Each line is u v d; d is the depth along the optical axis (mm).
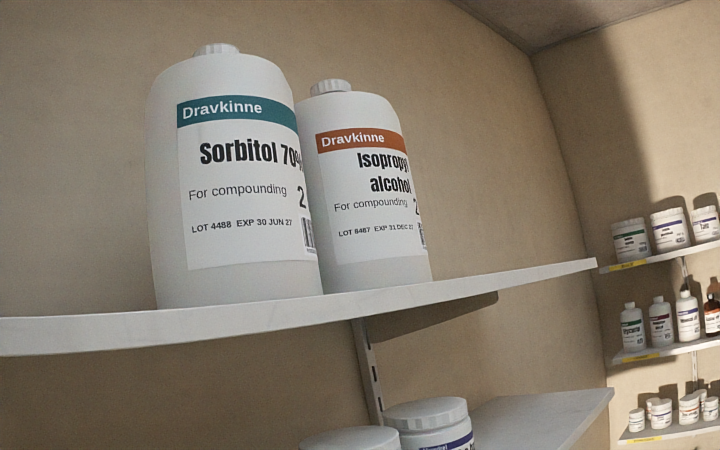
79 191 433
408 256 418
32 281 372
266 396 538
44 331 170
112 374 410
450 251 905
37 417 330
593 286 1537
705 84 1240
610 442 1429
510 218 1140
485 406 803
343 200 412
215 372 499
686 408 1100
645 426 1221
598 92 1524
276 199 320
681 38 1279
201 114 311
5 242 357
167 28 558
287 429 544
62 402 358
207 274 291
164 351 462
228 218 299
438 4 1214
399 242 416
